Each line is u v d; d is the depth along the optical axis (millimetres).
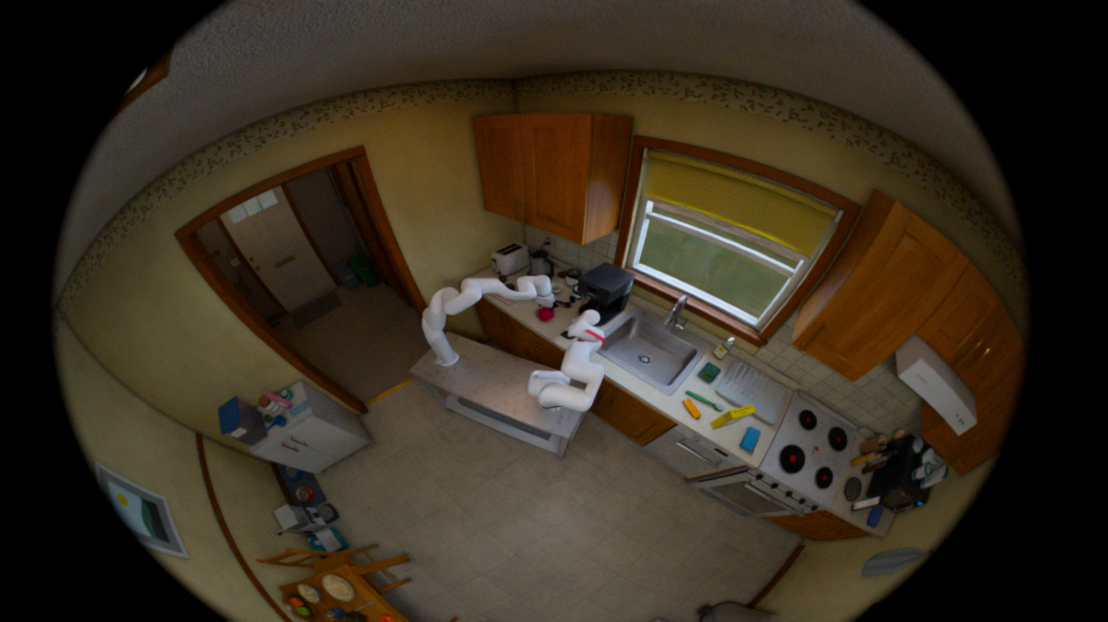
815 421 982
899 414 603
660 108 867
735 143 772
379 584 846
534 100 1229
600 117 868
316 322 2886
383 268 2920
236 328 959
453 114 1152
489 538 1291
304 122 696
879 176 407
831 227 709
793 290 993
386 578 908
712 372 1286
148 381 486
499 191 1519
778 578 613
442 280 1874
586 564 1122
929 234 243
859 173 470
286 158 754
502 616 755
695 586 831
